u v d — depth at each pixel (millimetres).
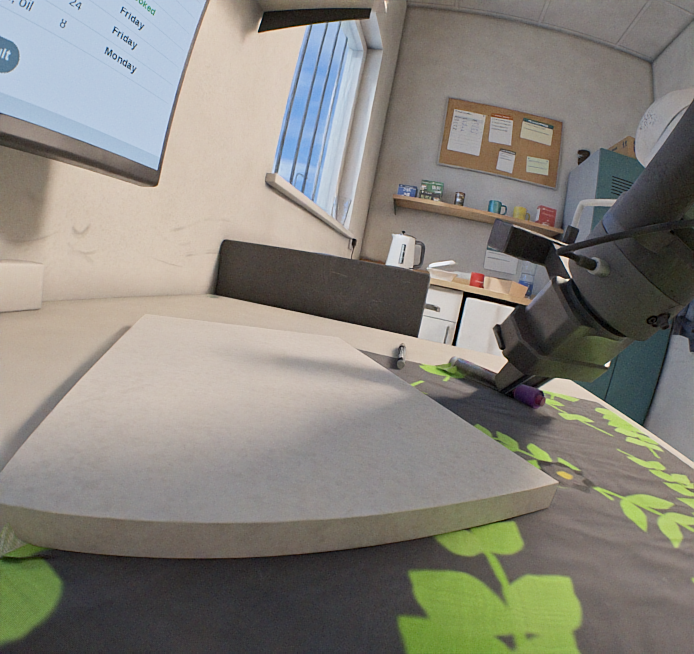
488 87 1989
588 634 72
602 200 265
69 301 387
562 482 169
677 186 133
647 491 163
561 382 478
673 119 147
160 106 310
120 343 222
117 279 483
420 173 2173
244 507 96
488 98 2002
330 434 157
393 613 81
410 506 111
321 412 181
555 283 249
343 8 567
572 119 1892
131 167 304
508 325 273
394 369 368
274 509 98
